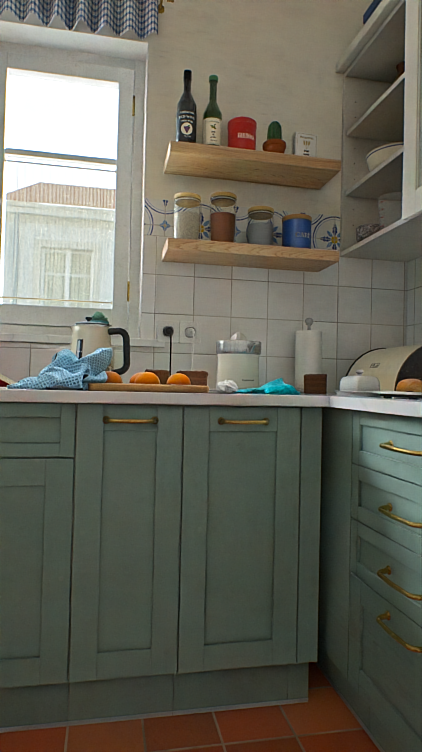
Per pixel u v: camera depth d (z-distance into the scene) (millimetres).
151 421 1362
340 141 2156
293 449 1477
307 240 1951
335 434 1507
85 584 1360
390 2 1744
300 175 1985
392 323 2182
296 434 1480
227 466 1447
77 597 1356
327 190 2141
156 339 1965
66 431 1357
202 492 1424
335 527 1490
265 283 2077
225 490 1445
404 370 1668
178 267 2009
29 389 1346
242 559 1451
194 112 1883
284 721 1448
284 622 1464
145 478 1403
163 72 2016
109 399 1340
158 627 1395
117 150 2090
